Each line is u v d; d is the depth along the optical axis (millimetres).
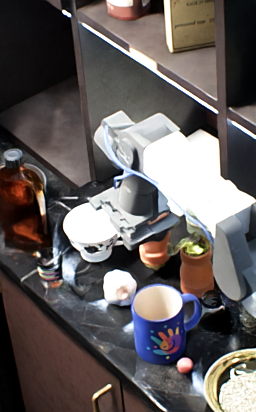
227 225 1637
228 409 1853
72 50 2591
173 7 1849
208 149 2313
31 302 2157
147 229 1917
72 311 2034
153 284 2068
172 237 2152
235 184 1901
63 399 2265
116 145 1845
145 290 1925
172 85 2271
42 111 2540
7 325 2372
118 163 1811
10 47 2476
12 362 2438
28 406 2463
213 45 1910
